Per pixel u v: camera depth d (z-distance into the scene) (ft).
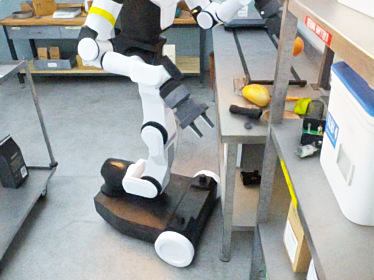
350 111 2.130
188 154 8.413
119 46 4.701
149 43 4.520
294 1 2.614
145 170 5.821
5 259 5.791
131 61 3.790
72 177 7.714
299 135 3.237
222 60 6.761
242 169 6.462
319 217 2.310
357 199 2.145
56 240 6.128
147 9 4.085
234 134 4.285
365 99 1.939
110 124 9.830
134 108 10.697
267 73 6.092
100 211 6.294
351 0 2.221
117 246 5.980
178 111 3.733
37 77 13.235
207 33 12.637
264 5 4.295
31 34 11.231
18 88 12.316
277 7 4.300
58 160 8.311
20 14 11.095
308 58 6.752
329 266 1.972
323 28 1.992
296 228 3.432
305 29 7.209
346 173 2.238
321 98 4.629
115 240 6.099
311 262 3.281
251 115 4.580
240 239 6.056
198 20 4.937
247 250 5.844
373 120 1.825
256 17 8.816
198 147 8.677
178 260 5.535
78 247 5.980
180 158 8.271
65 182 7.564
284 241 3.889
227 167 4.627
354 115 2.069
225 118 4.658
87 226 6.406
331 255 2.039
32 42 12.942
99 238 6.147
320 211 2.359
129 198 6.240
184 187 6.476
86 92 11.869
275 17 4.352
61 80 12.905
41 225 6.454
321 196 2.491
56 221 6.536
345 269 1.953
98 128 9.642
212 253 5.805
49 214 6.705
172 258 5.569
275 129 3.344
